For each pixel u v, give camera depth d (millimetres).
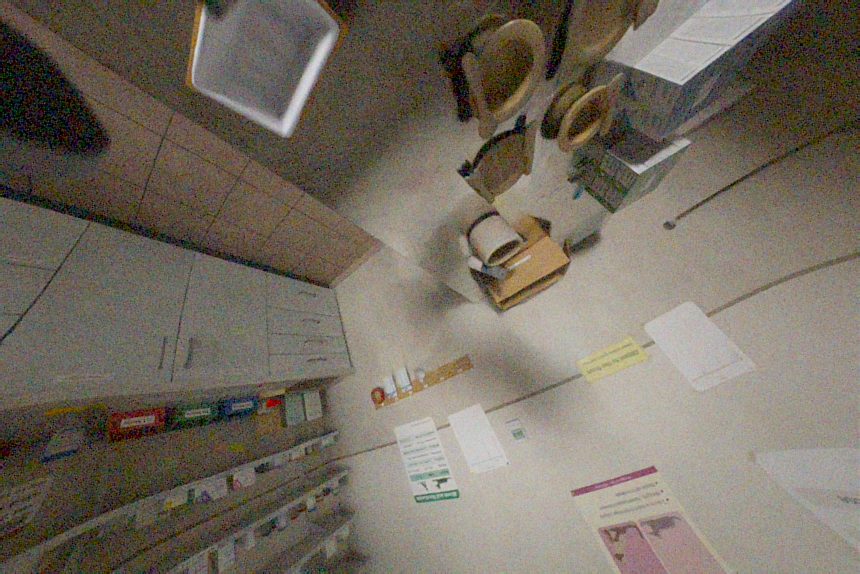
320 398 1672
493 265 559
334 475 1285
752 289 604
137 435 785
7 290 500
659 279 765
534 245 767
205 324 922
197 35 126
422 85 242
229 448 1061
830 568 456
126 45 132
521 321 1022
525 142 348
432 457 1089
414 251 535
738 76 726
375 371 1434
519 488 852
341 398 1546
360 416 1412
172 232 1013
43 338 507
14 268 524
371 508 1201
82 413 570
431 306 1319
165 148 732
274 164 256
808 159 593
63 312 559
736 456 544
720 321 636
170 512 755
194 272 994
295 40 157
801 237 566
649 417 689
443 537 953
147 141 687
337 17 148
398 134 283
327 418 1578
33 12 116
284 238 1349
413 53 211
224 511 894
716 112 703
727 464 550
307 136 245
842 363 492
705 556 529
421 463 1112
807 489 478
